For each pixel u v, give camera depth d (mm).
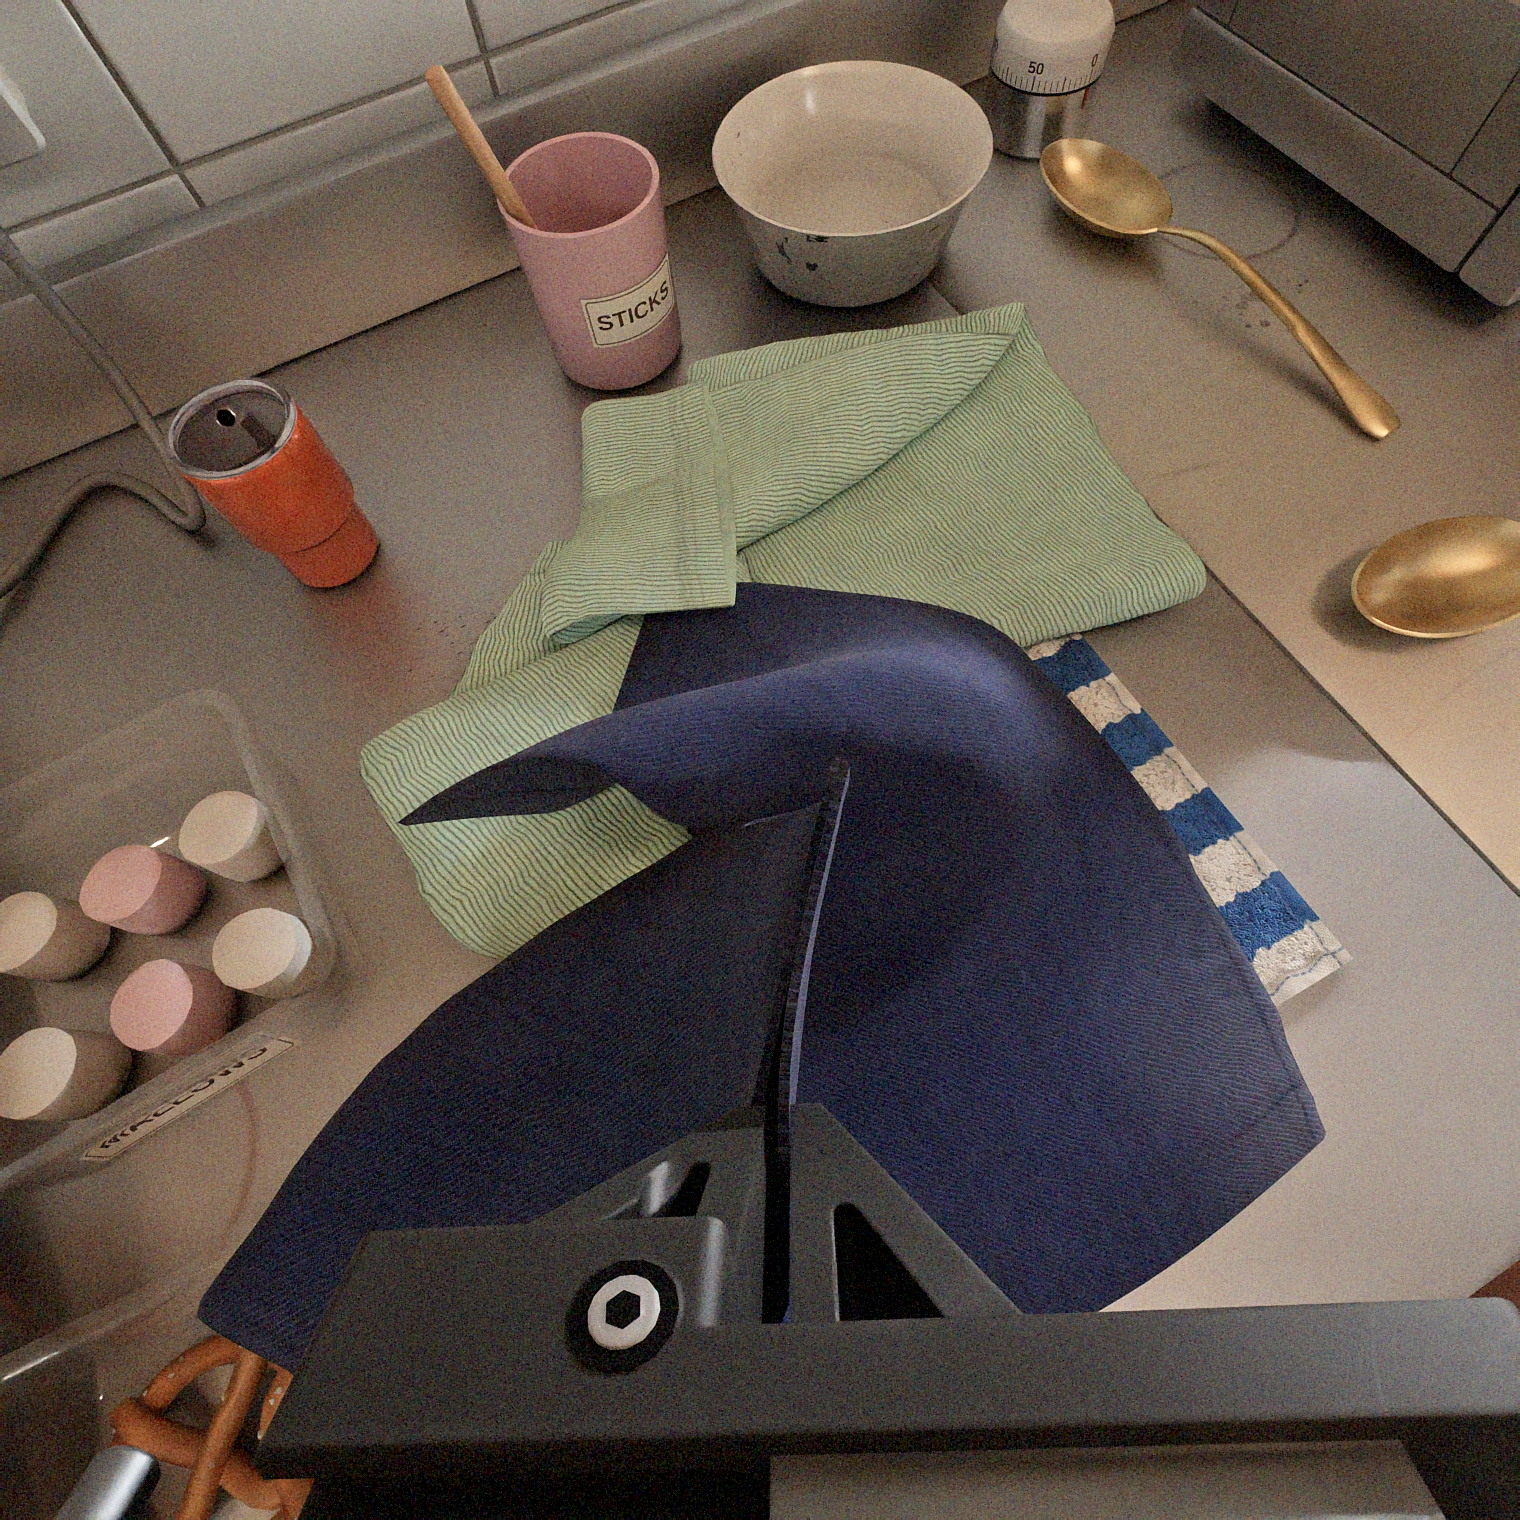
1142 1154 271
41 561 410
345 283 436
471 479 414
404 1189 221
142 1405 255
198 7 351
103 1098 294
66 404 419
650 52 422
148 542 411
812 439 372
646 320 399
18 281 380
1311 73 423
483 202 437
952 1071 281
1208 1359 56
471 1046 235
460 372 445
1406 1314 57
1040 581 343
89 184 379
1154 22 532
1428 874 308
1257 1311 58
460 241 447
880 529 377
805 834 189
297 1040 289
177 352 424
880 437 377
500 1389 59
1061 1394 55
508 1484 62
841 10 446
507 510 405
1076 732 315
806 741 242
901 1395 56
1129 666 350
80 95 355
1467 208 391
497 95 429
